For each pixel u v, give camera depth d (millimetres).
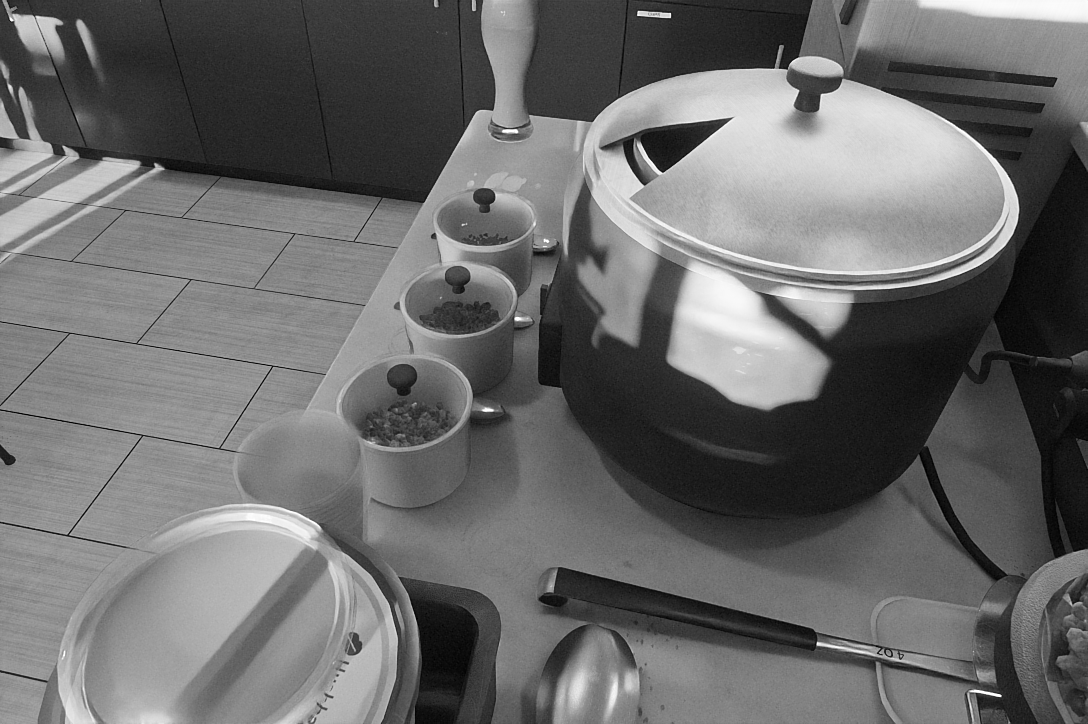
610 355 540
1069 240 685
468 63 2228
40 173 2767
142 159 2798
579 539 607
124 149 2669
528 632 551
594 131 568
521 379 732
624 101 590
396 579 396
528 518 620
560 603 563
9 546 1676
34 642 1523
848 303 448
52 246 2457
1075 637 284
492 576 582
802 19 1979
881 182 472
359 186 2692
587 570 587
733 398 494
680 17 2033
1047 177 695
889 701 513
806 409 488
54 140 2702
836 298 444
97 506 1755
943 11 624
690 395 507
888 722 511
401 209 2655
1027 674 285
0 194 2664
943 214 469
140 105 2538
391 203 2680
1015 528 624
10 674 1477
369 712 351
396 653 371
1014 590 521
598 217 514
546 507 628
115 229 2531
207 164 2757
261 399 2004
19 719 1418
